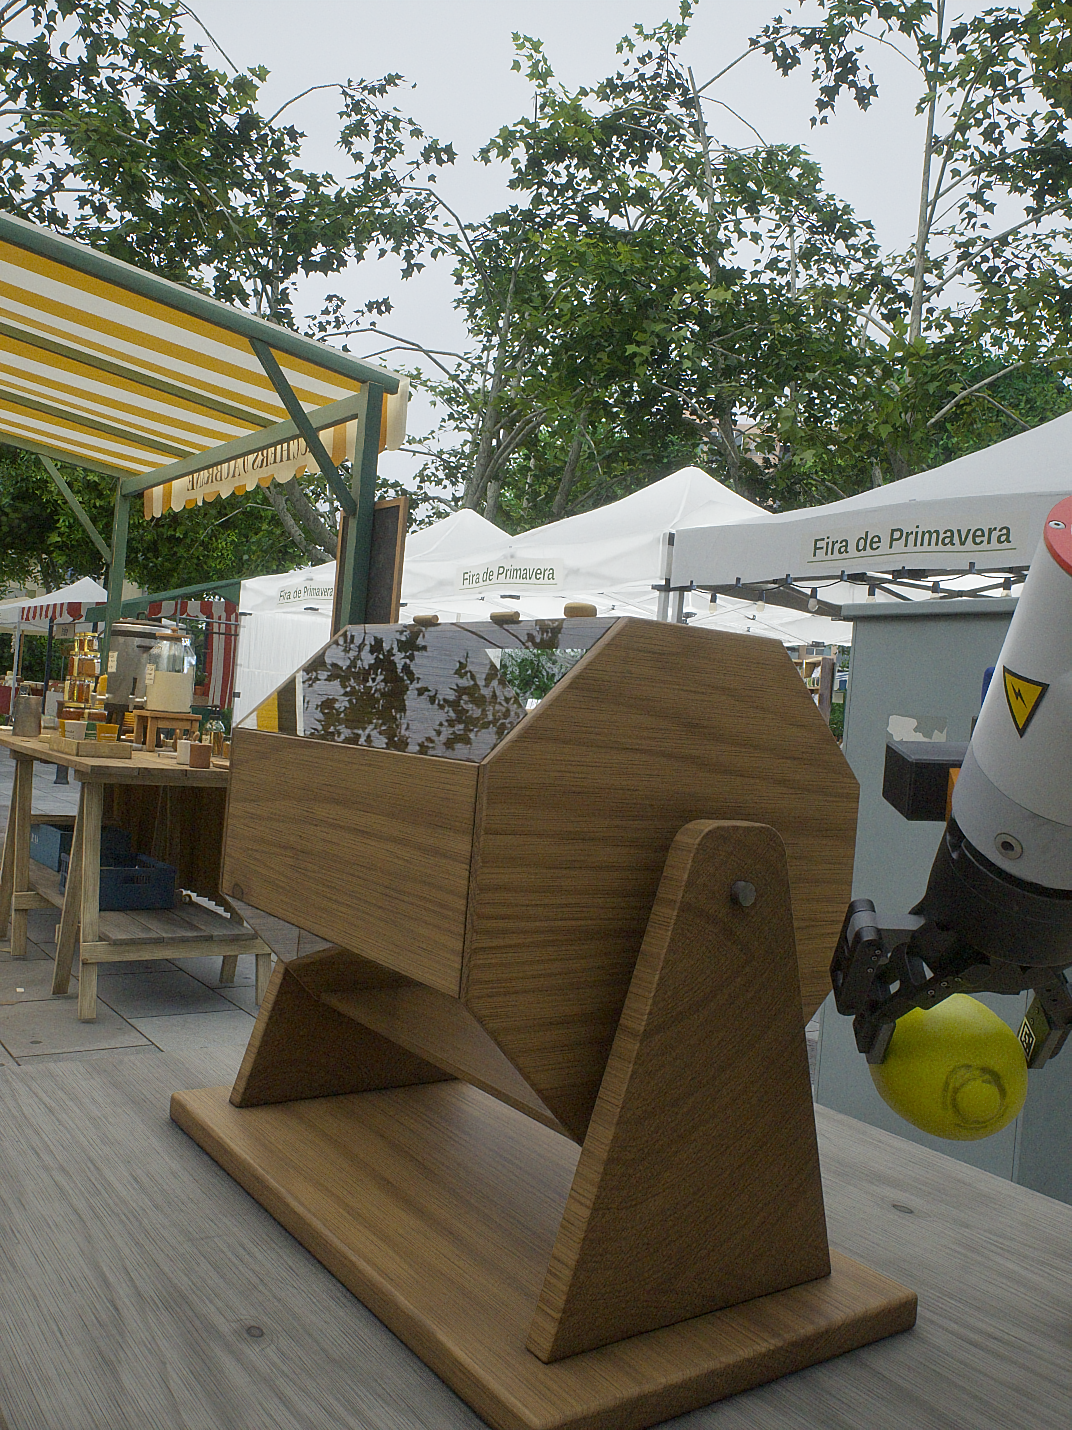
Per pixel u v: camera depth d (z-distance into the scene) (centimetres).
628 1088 56.0
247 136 1452.8
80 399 485.6
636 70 1776.6
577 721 57.7
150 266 1540.9
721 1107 59.7
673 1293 58.4
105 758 396.0
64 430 543.3
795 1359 58.5
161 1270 63.7
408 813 60.3
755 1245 61.7
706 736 62.9
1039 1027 59.0
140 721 472.1
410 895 59.6
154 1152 79.8
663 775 61.2
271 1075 85.3
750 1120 61.0
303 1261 66.1
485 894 55.0
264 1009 85.7
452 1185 73.5
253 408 461.0
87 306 374.0
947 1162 90.9
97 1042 352.7
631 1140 56.3
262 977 406.9
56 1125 83.2
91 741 411.7
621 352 1469.7
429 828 58.5
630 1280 56.7
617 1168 55.8
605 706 58.7
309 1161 75.4
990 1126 57.9
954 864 50.6
